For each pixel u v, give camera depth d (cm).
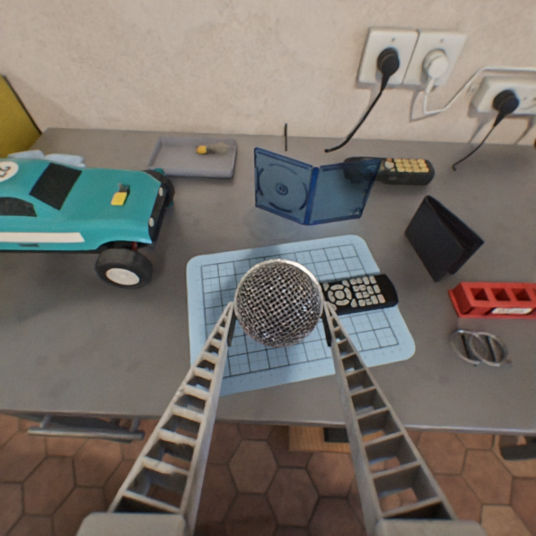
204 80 62.6
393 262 49.1
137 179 41.4
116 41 57.5
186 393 12.5
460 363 39.6
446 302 44.9
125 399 36.4
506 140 70.7
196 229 52.7
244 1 51.9
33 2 53.2
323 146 67.9
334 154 66.2
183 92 64.7
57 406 35.9
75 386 37.2
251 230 52.7
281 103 65.8
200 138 65.5
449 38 52.1
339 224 53.9
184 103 66.6
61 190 38.3
